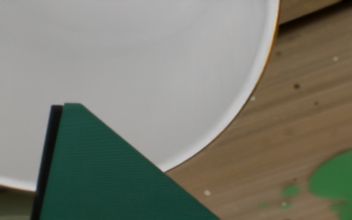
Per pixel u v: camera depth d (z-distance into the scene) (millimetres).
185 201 99
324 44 210
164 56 198
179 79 184
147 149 168
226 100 156
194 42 192
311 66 214
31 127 181
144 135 173
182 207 98
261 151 229
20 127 180
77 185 101
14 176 167
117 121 182
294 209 238
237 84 154
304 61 213
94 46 209
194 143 158
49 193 99
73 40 210
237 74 157
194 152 159
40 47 207
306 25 209
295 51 212
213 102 162
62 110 119
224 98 158
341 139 224
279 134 225
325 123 222
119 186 101
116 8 205
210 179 235
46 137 115
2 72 192
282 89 218
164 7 203
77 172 104
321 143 226
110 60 206
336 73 214
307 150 227
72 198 98
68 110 120
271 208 239
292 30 210
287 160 230
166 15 205
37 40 208
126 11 205
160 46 203
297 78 216
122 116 183
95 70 202
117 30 208
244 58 156
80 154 108
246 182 235
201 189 238
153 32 207
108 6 205
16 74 194
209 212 97
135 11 205
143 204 98
